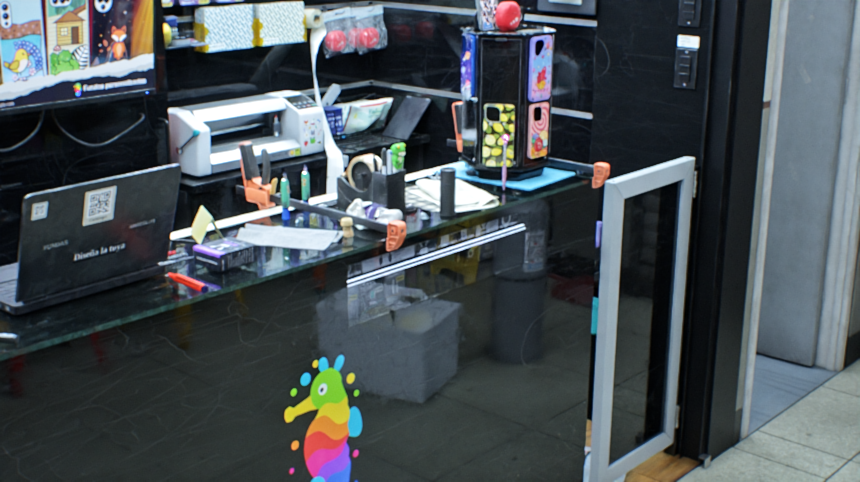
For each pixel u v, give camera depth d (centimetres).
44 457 196.2
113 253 212.5
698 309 355.4
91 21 306.6
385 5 419.4
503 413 296.4
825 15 408.0
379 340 254.8
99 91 314.5
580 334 316.7
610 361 328.7
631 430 348.1
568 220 301.2
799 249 433.0
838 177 422.1
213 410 222.5
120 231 211.2
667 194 336.3
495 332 286.8
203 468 223.5
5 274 217.7
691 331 357.4
